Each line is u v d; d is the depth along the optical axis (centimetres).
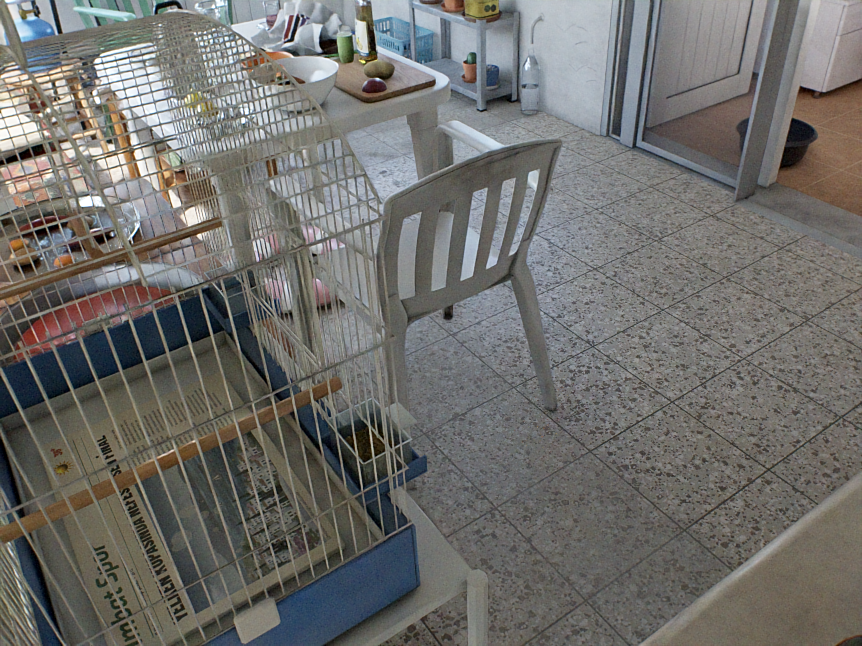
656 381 206.8
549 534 167.8
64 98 418.5
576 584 157.3
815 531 61.0
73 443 76.2
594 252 261.9
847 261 250.1
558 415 198.0
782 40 252.6
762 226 270.9
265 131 52.6
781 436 188.1
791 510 169.7
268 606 51.7
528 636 148.4
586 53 330.0
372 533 66.6
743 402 198.6
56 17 343.3
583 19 324.0
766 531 165.5
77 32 55.8
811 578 57.6
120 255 67.6
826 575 57.7
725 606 56.1
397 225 143.7
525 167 153.0
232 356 87.8
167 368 86.6
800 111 354.5
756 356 213.3
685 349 217.3
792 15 249.0
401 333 164.2
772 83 261.4
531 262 258.6
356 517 68.1
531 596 155.5
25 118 247.3
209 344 88.6
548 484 179.4
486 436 193.1
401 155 334.6
